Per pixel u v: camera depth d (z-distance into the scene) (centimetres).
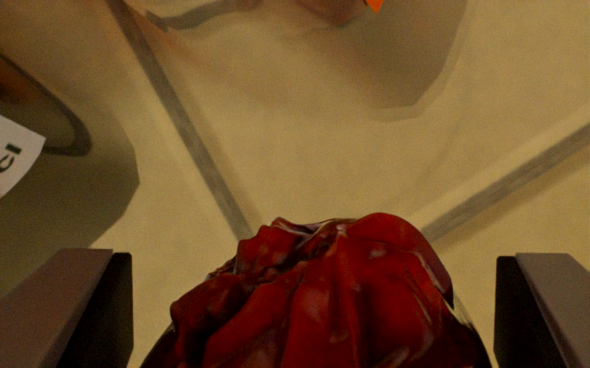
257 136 28.8
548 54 27.2
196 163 29.1
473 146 27.3
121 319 13.8
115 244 29.3
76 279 13.3
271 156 28.6
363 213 27.7
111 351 13.2
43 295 12.7
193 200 28.9
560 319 12.1
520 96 27.2
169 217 29.0
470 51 27.7
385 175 27.7
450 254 27.0
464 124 27.5
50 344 11.3
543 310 12.7
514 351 13.2
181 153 29.2
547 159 26.8
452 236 27.1
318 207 28.0
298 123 28.6
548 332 12.3
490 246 26.8
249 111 28.9
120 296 13.7
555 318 12.1
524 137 27.0
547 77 27.1
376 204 27.7
